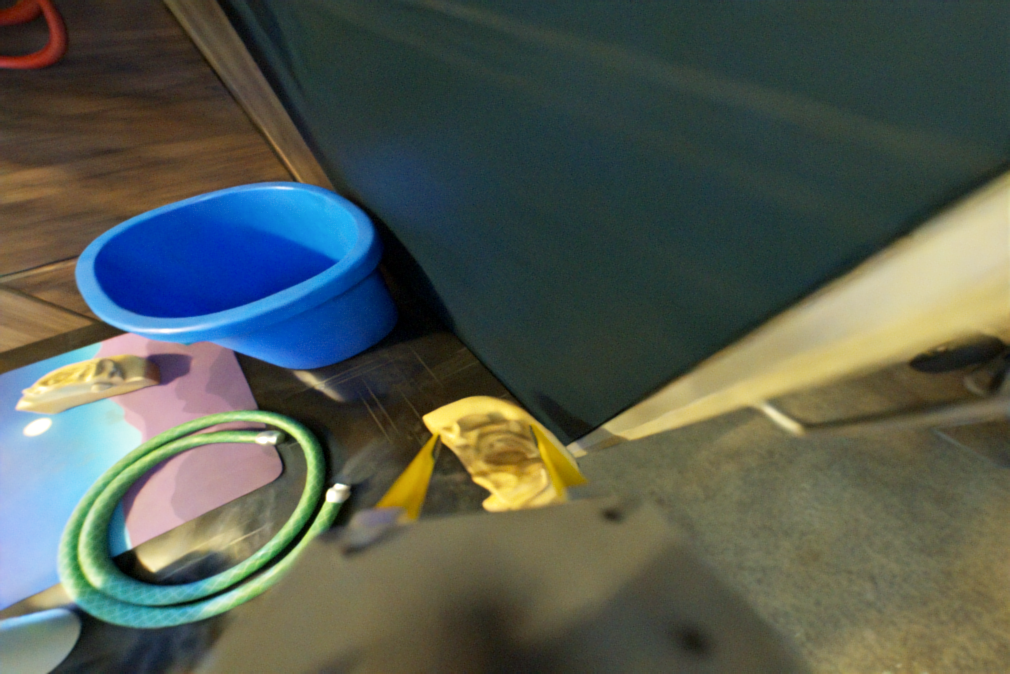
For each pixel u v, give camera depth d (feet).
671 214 0.243
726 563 3.218
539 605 0.240
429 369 1.406
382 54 0.420
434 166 0.516
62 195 1.154
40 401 1.209
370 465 1.175
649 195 0.247
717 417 4.094
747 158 0.183
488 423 0.748
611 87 0.217
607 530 0.316
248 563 0.963
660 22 0.174
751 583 3.126
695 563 0.268
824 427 0.410
